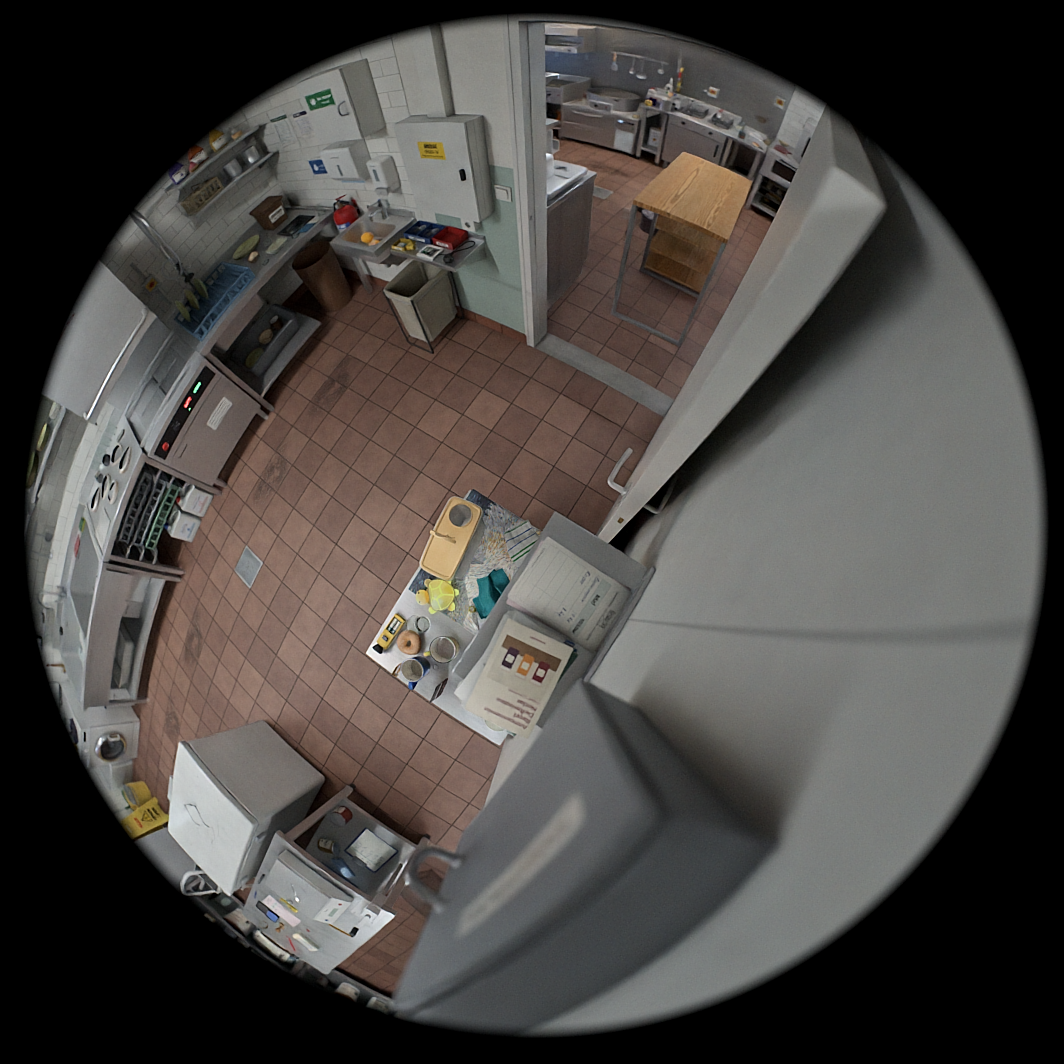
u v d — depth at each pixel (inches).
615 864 4.52
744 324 12.53
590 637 31.71
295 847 41.32
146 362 58.17
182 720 75.12
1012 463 2.64
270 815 48.00
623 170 113.15
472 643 31.84
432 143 38.32
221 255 62.27
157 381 63.91
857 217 5.36
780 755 6.32
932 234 5.05
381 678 79.13
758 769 6.67
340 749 75.60
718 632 13.65
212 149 32.11
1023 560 2.09
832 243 6.88
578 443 88.44
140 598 73.10
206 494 85.10
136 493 59.11
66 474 43.12
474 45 19.30
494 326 93.26
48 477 36.35
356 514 86.33
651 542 42.23
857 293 12.61
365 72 23.73
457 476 87.49
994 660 2.16
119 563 58.05
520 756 35.07
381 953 58.79
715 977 2.39
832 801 4.01
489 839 10.60
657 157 109.97
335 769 74.47
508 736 54.68
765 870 4.07
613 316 95.54
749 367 14.37
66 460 41.89
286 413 92.42
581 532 33.45
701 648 14.28
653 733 11.73
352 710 77.61
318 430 90.92
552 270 83.18
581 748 9.54
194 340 60.31
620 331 94.49
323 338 97.02
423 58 21.14
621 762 6.79
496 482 87.03
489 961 3.94
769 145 79.57
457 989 3.66
